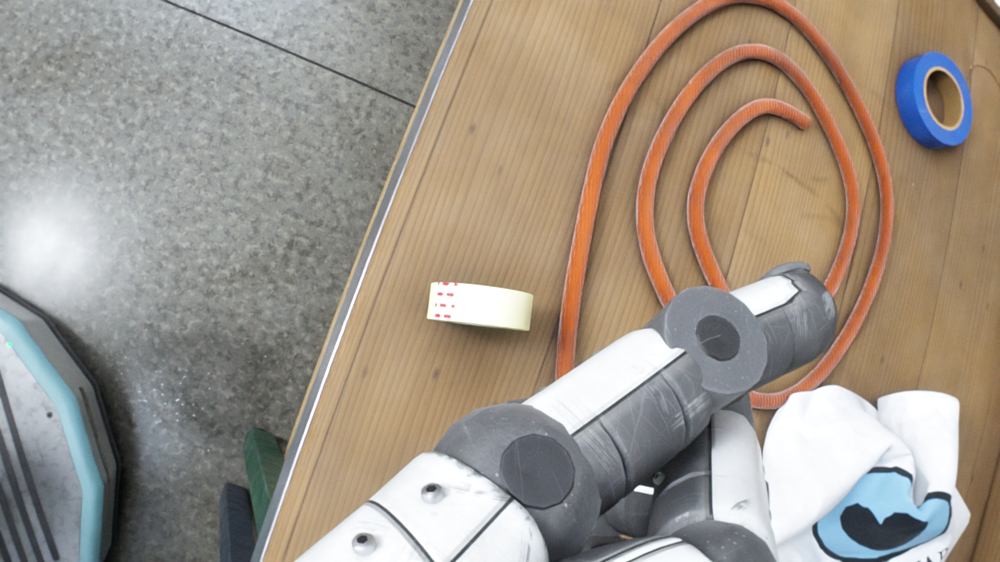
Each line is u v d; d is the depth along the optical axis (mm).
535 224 467
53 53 1150
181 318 1206
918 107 563
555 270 470
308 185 1288
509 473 123
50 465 892
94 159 1169
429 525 113
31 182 1131
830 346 542
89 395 1022
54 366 929
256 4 1271
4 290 1041
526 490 122
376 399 429
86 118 1166
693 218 495
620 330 483
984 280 612
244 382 1234
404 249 439
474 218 454
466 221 452
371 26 1339
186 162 1221
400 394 434
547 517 122
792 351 160
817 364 536
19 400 884
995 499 595
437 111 450
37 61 1140
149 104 1203
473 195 455
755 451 160
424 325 441
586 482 128
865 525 494
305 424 424
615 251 484
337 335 434
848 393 536
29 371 891
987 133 626
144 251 1191
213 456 1209
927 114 567
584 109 483
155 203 1201
